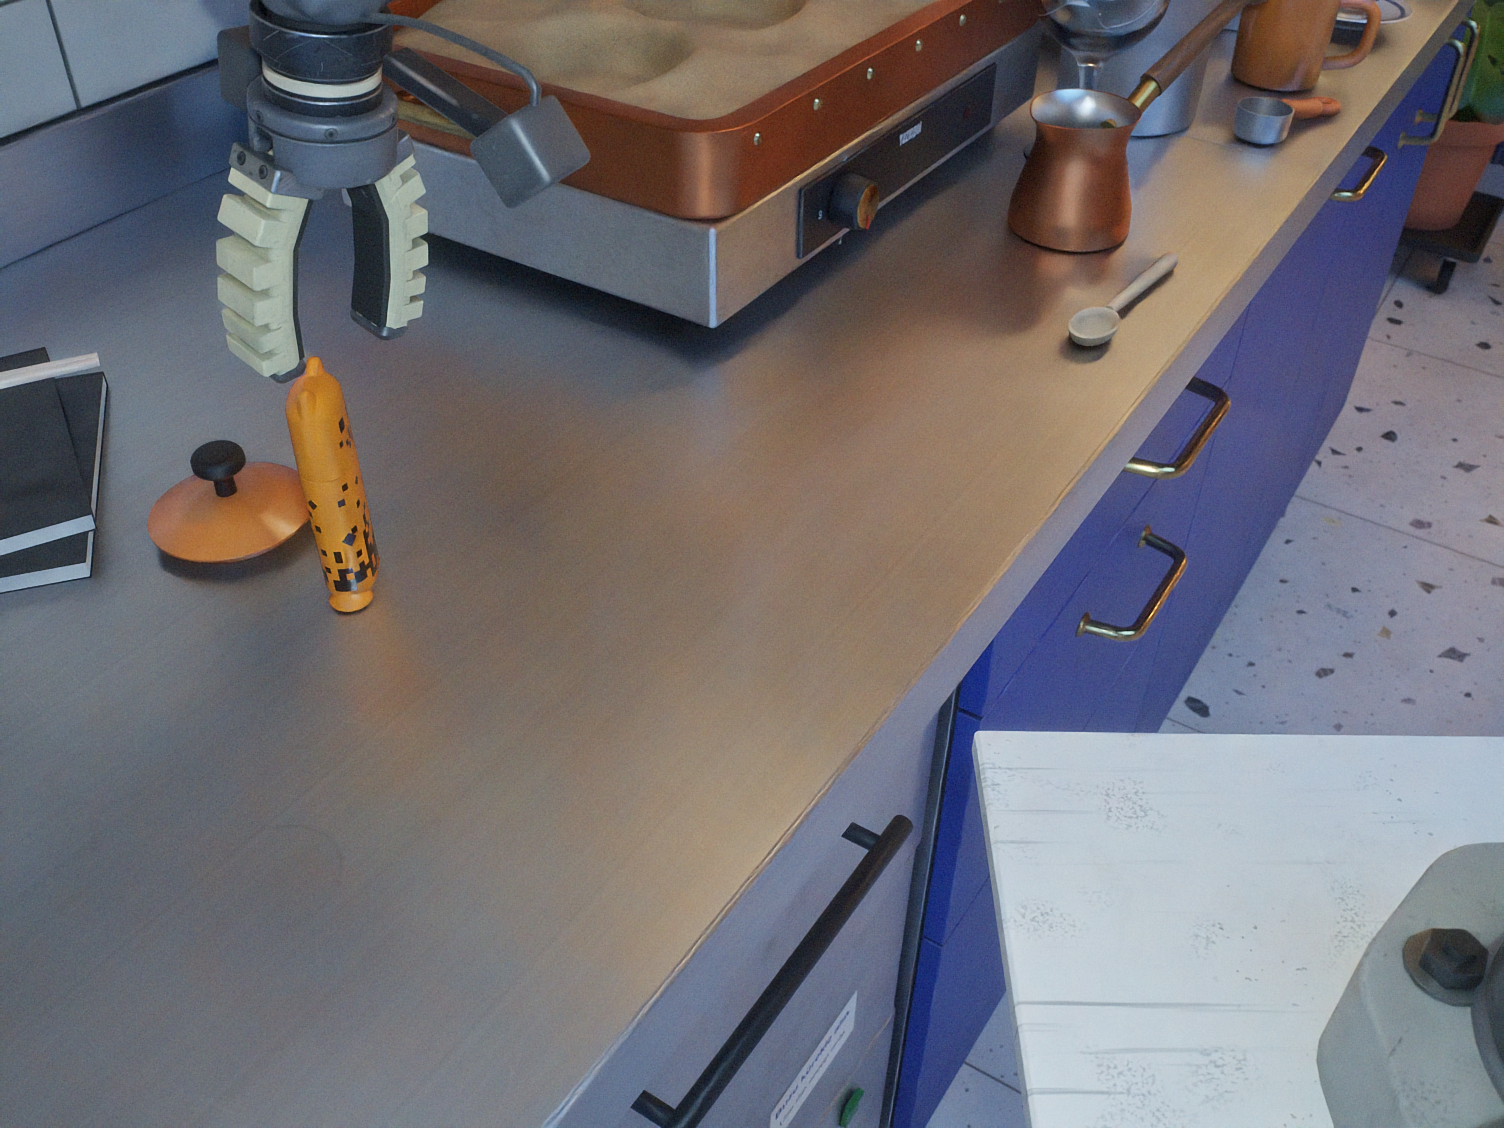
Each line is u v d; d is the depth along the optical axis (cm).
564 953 45.7
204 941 45.7
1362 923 45.3
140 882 47.6
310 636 57.6
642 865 48.6
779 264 78.4
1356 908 45.8
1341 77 112.4
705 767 52.2
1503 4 234.1
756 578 60.9
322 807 50.4
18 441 65.3
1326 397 192.1
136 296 80.4
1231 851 47.6
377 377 73.6
